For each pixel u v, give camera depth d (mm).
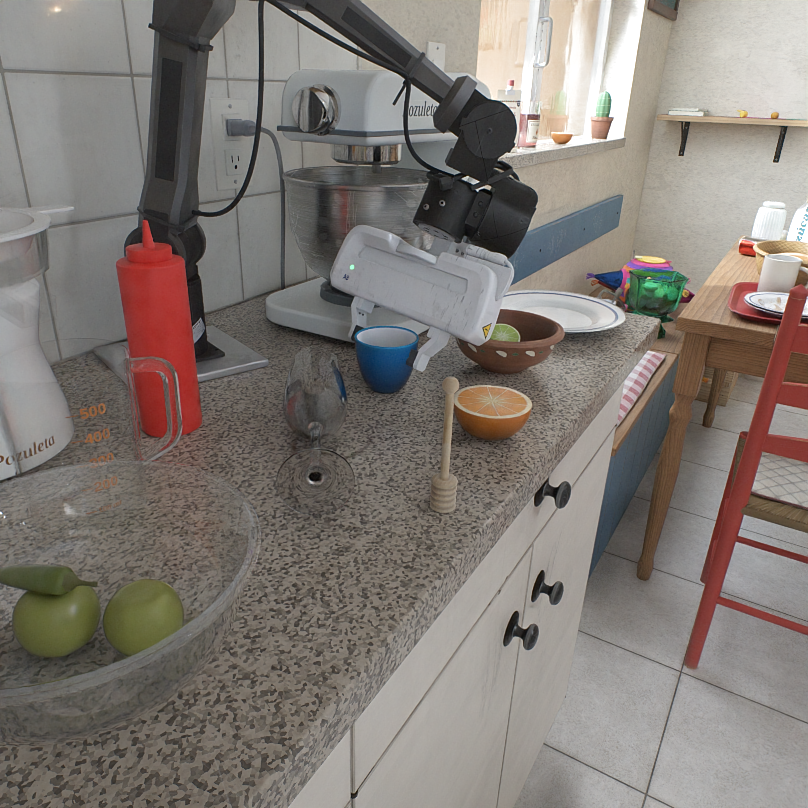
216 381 732
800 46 2632
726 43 2751
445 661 612
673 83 2898
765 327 1452
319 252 835
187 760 322
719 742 1375
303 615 412
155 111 646
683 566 1888
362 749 493
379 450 603
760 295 1595
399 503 527
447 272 667
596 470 1029
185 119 650
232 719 343
